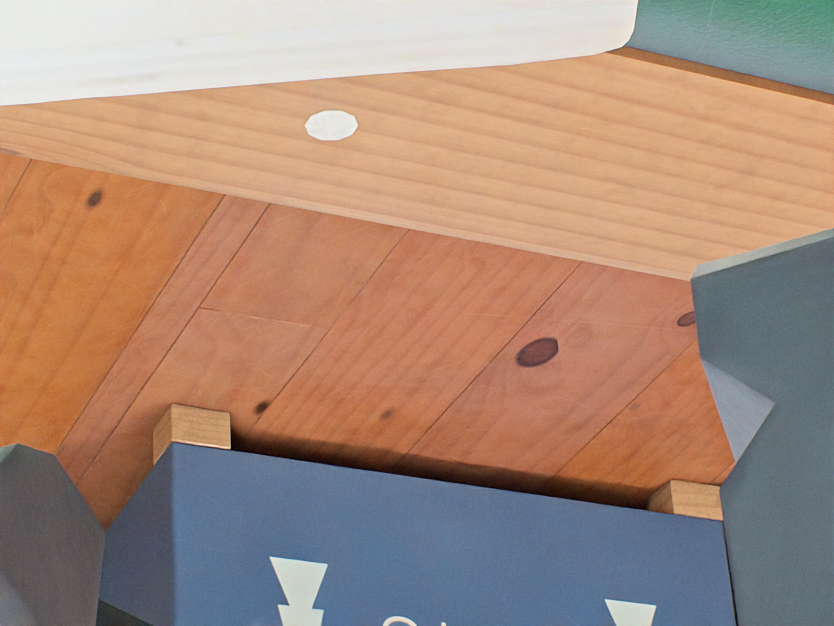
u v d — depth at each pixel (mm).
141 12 207
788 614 51
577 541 2416
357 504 2330
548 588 2373
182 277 2106
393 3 209
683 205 541
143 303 2140
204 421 2305
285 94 496
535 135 514
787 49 498
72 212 2007
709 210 543
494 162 522
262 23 210
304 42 213
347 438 2384
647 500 2541
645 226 548
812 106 510
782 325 58
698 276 60
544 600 2364
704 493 2513
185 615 2195
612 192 535
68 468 2405
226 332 2192
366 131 509
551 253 582
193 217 2025
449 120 507
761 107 510
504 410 2353
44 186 1971
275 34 211
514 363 2274
